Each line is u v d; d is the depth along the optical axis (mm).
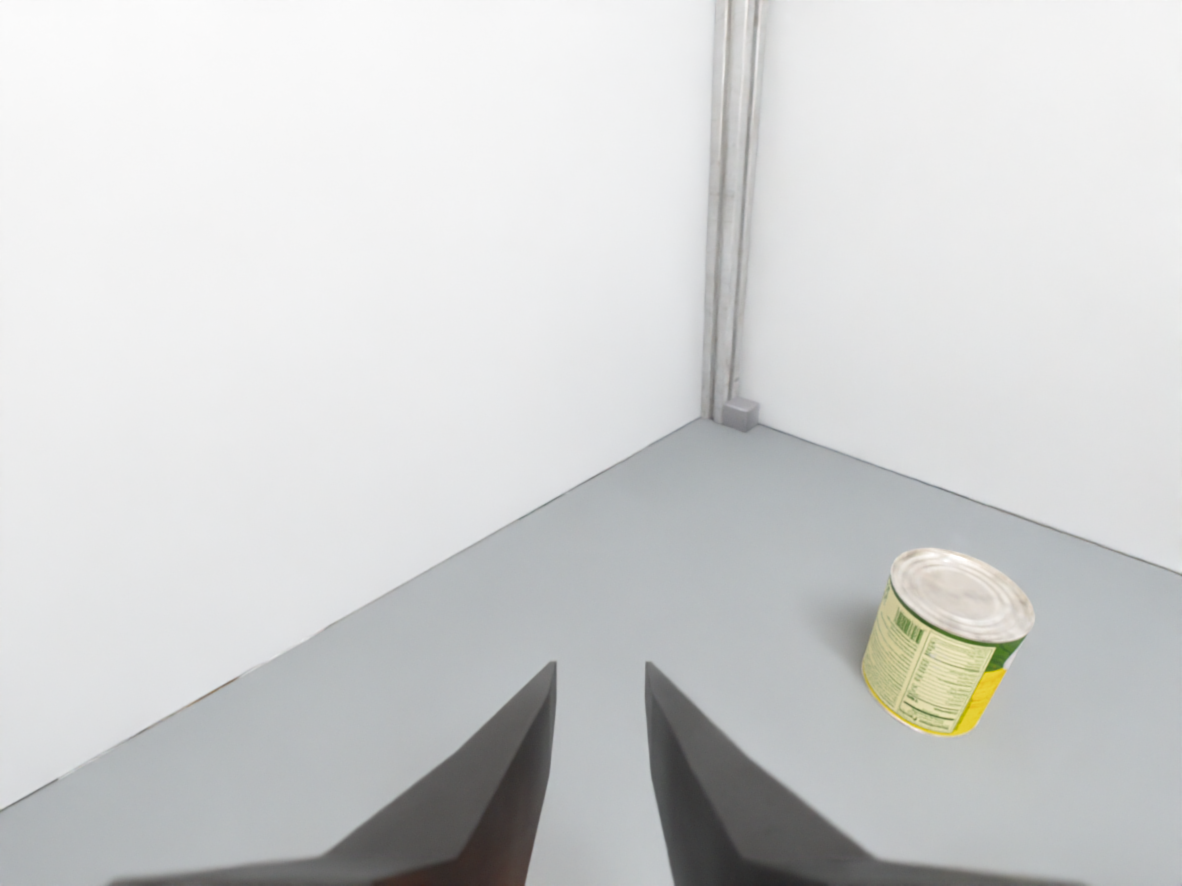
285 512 384
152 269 288
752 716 345
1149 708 332
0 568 287
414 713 365
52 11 235
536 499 568
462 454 478
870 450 601
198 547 352
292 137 311
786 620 414
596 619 428
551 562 494
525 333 481
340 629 438
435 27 344
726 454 648
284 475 375
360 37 318
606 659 393
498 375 476
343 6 307
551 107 421
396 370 406
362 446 408
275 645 415
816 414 639
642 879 271
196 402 323
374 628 437
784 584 448
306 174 322
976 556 462
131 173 270
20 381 268
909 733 328
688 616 424
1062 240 404
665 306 608
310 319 352
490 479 512
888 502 539
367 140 339
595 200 484
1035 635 385
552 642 411
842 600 428
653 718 96
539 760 91
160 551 337
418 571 489
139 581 335
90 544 311
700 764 74
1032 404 461
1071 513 471
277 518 382
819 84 494
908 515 519
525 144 417
